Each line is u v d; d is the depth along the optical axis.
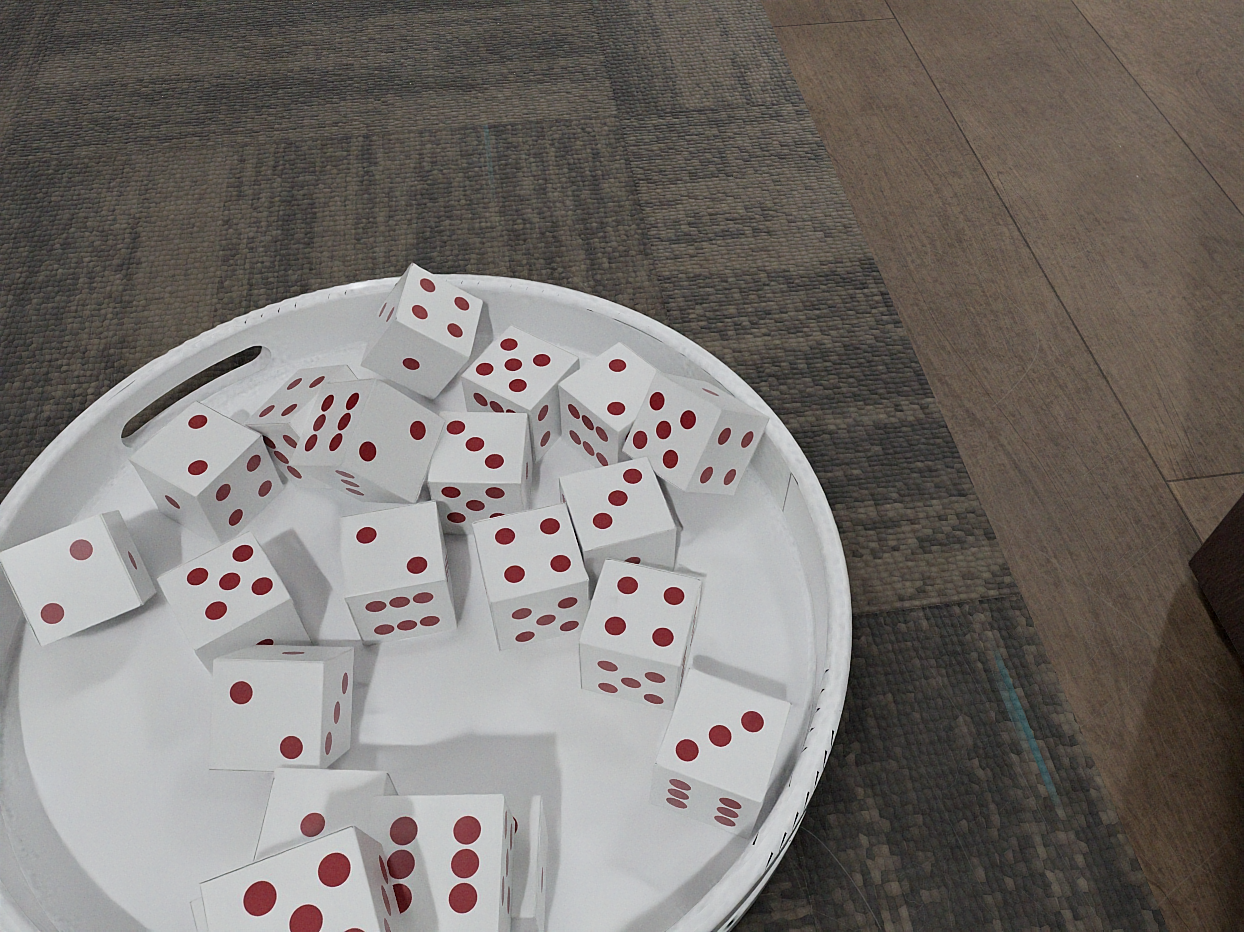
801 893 0.492
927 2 1.003
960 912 0.487
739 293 0.748
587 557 0.541
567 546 0.537
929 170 0.839
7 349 0.707
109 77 0.912
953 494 0.638
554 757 0.520
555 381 0.608
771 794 0.509
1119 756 0.535
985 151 0.855
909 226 0.795
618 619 0.511
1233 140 0.868
